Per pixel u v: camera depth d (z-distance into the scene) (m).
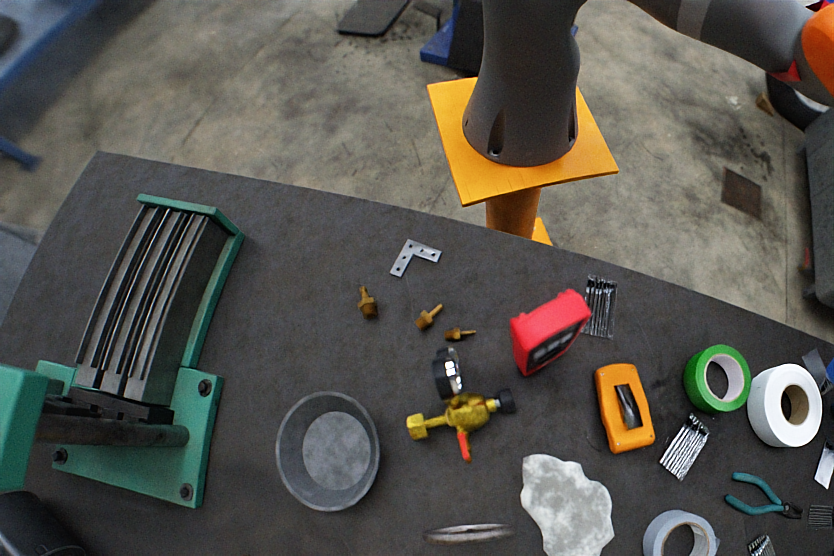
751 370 0.698
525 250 0.514
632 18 1.810
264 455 0.288
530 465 0.464
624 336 0.579
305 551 0.299
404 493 0.385
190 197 0.227
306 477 0.305
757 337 0.718
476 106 0.467
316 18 0.812
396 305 0.408
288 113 0.799
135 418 0.154
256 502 0.272
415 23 1.092
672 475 0.585
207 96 0.572
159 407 0.191
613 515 0.527
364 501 0.355
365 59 0.972
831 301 1.890
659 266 1.627
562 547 0.461
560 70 0.427
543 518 0.457
